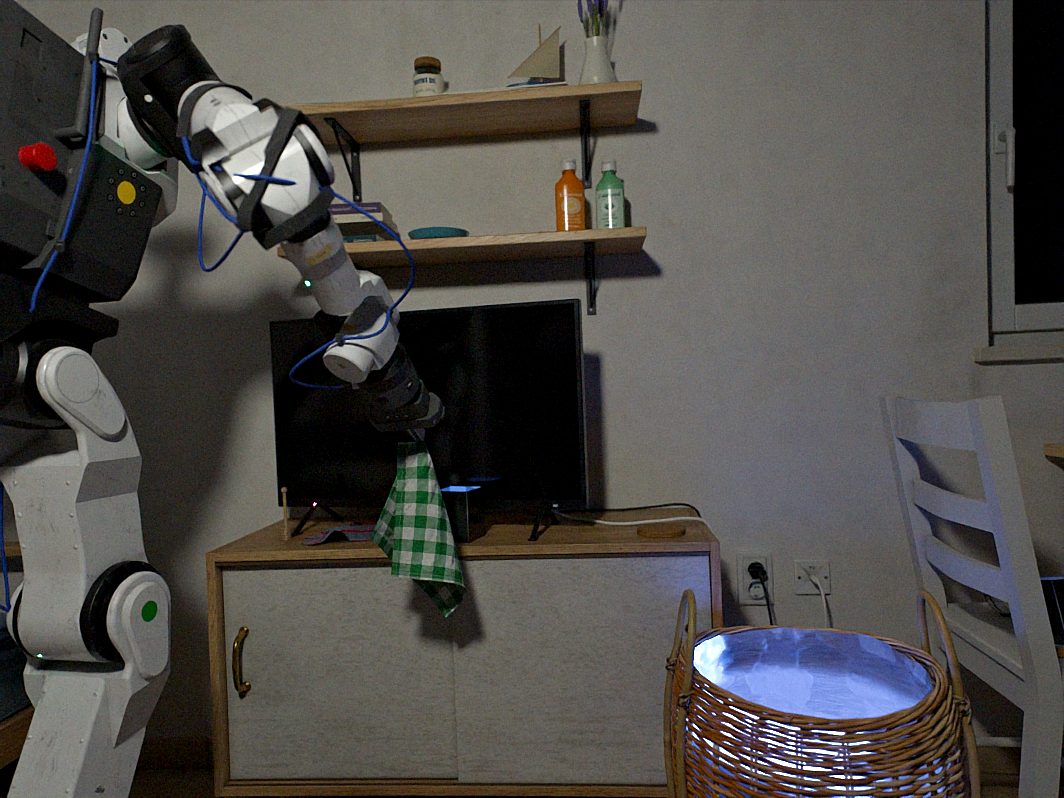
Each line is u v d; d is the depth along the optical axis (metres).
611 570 1.392
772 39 1.700
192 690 1.860
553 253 1.683
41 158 0.902
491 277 1.769
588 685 1.401
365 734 1.459
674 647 1.214
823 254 1.703
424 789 1.425
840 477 1.714
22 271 0.958
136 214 1.051
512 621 1.410
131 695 1.050
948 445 1.214
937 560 1.372
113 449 1.045
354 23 1.780
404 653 1.448
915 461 1.442
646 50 1.724
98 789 1.040
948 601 1.702
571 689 1.404
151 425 1.850
